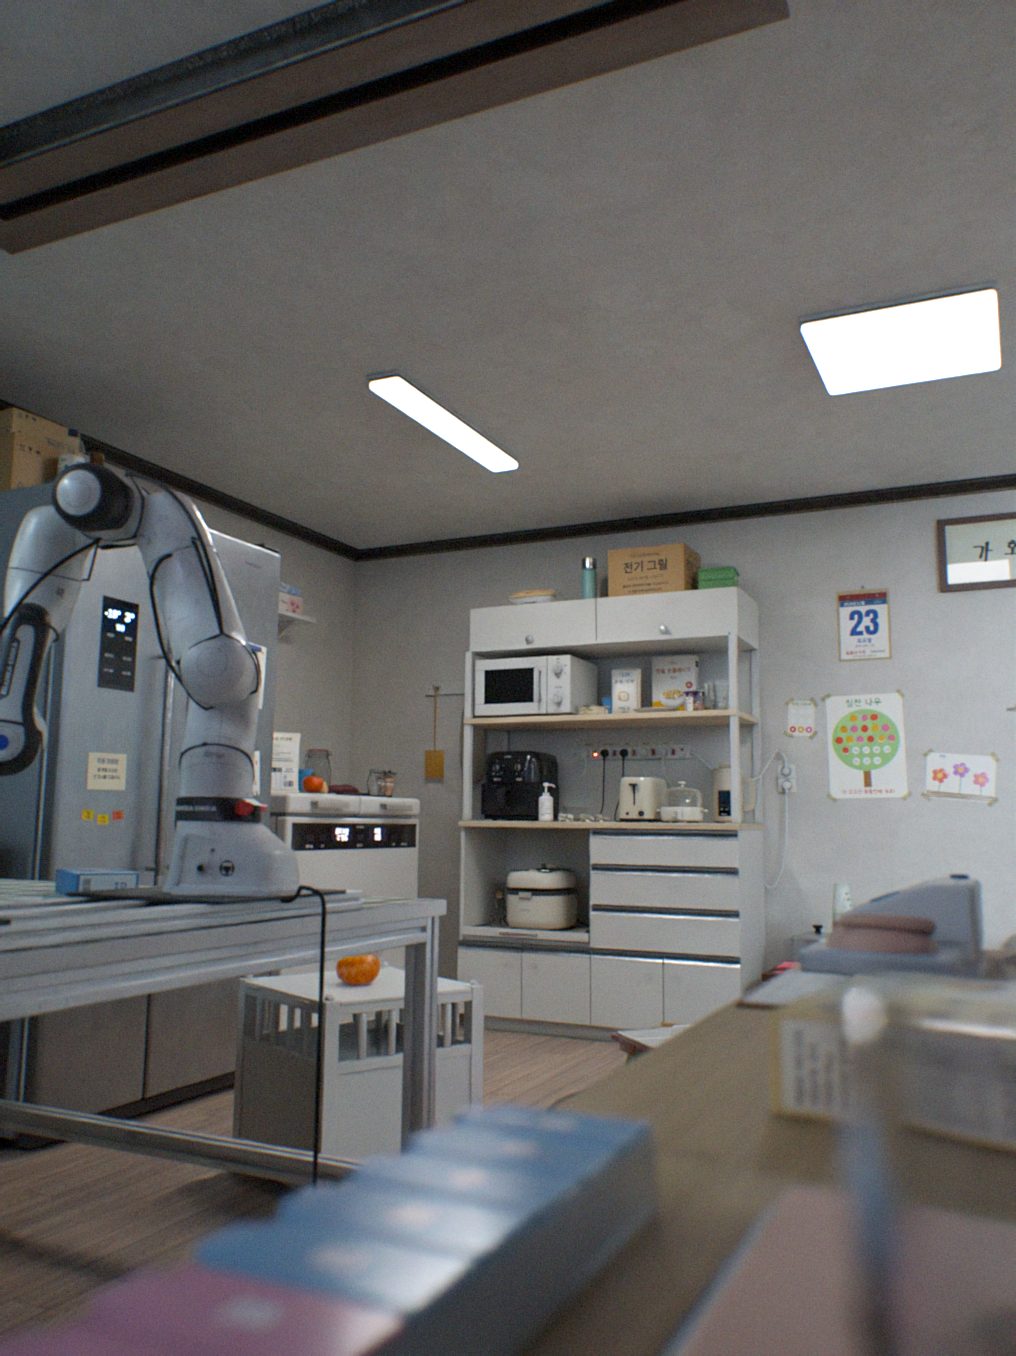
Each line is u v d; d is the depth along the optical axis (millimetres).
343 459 4186
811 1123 405
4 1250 2144
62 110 2202
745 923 4170
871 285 2794
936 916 892
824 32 1905
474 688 5173
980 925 943
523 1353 226
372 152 2263
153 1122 3064
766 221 2504
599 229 2546
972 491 4357
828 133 2183
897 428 3793
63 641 2920
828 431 3829
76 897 1557
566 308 2939
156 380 3453
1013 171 2301
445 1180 258
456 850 5160
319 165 2310
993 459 4098
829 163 2282
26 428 3276
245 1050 2675
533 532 5158
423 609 5417
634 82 2040
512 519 4985
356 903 1779
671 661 4663
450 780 5224
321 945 1559
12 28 1987
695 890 4170
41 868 2844
